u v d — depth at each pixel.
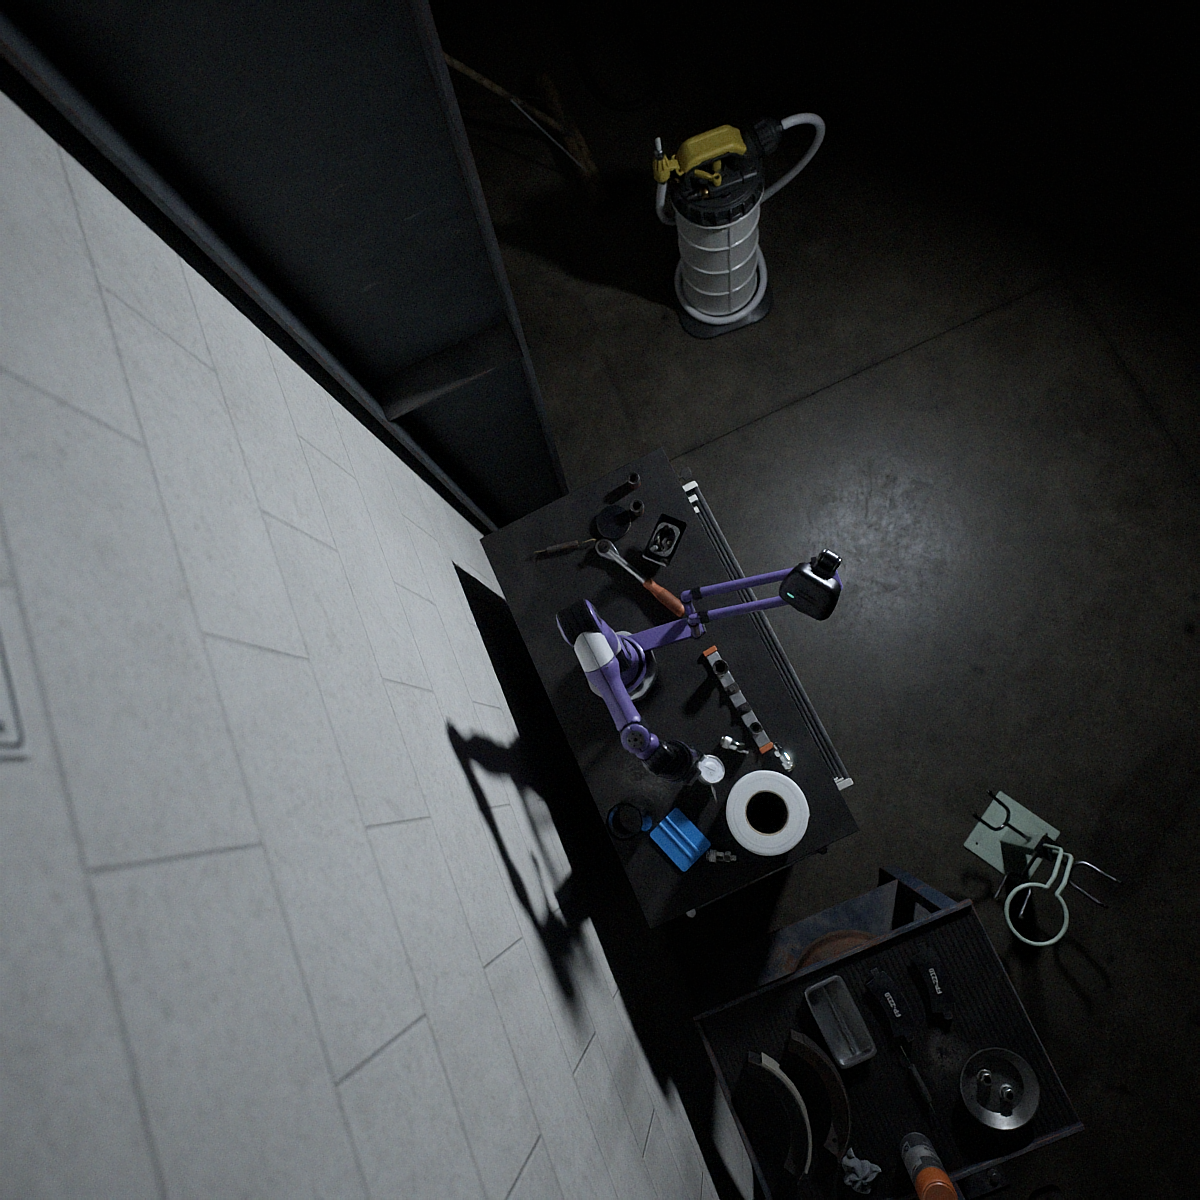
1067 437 2.678
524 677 2.125
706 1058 2.281
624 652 1.512
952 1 3.048
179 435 0.890
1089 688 2.521
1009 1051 1.639
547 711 2.227
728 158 2.340
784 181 2.602
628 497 1.822
